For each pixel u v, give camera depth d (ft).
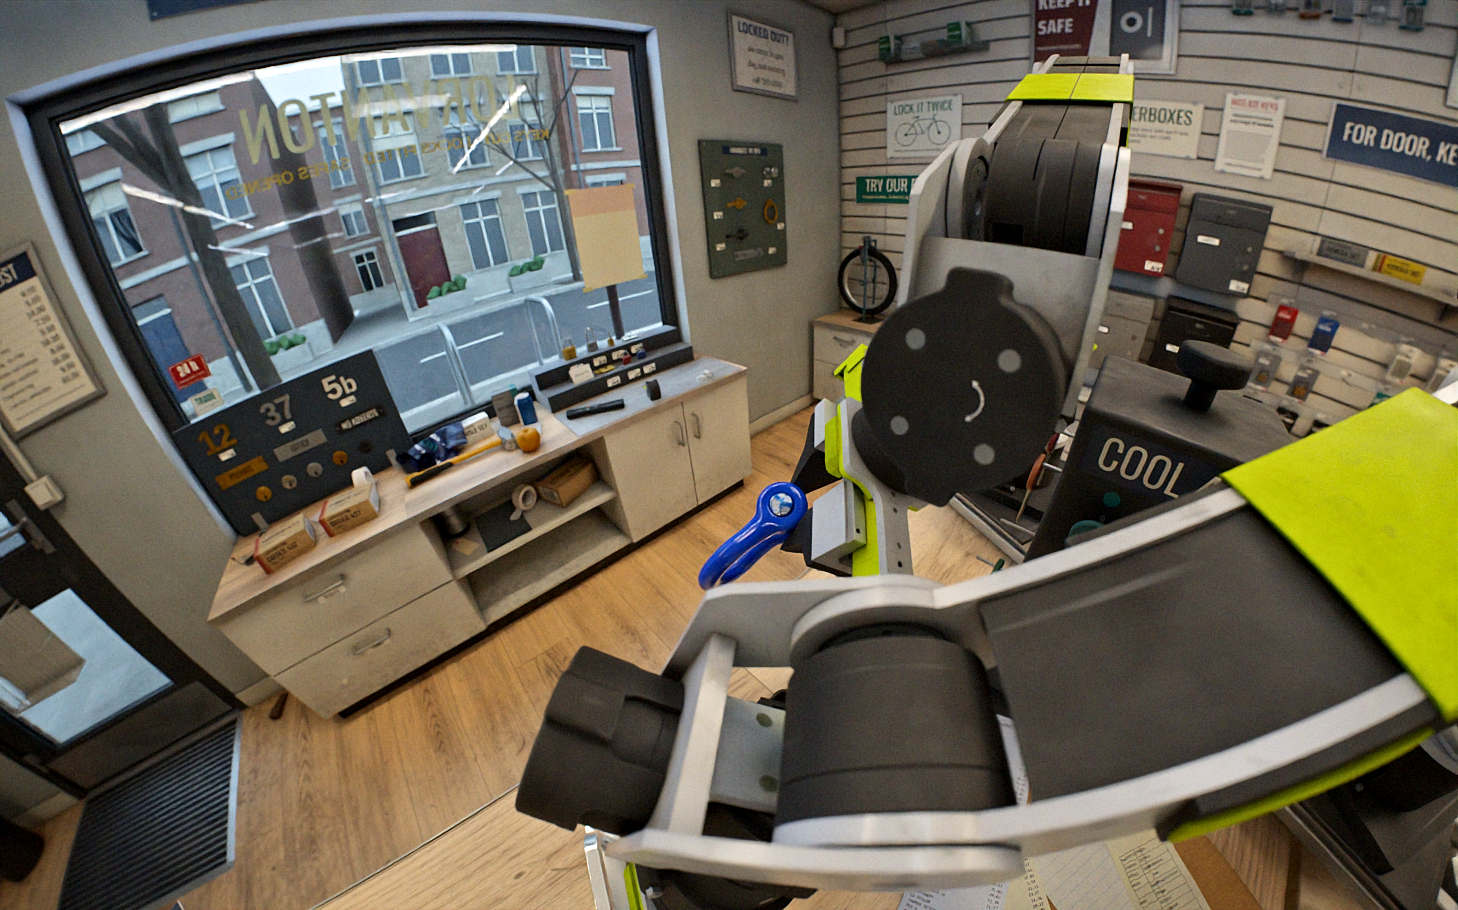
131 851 1.633
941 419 0.394
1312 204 2.486
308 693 3.119
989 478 0.375
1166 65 3.007
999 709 0.995
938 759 0.218
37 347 1.352
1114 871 0.583
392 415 4.152
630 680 0.413
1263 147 2.645
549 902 0.691
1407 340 2.060
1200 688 0.168
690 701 0.385
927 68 5.263
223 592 2.580
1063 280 0.365
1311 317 2.939
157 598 2.563
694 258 6.076
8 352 1.159
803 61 5.759
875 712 0.255
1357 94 1.589
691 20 4.354
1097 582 0.263
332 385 3.574
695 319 6.536
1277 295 3.195
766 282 7.238
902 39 5.242
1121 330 4.742
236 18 1.597
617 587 5.389
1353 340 2.600
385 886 0.656
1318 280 2.738
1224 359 0.484
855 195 7.399
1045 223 0.405
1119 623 0.231
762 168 6.112
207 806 2.347
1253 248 3.047
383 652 3.649
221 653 3.170
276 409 3.227
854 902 0.679
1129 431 0.558
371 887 0.645
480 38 3.237
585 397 5.347
